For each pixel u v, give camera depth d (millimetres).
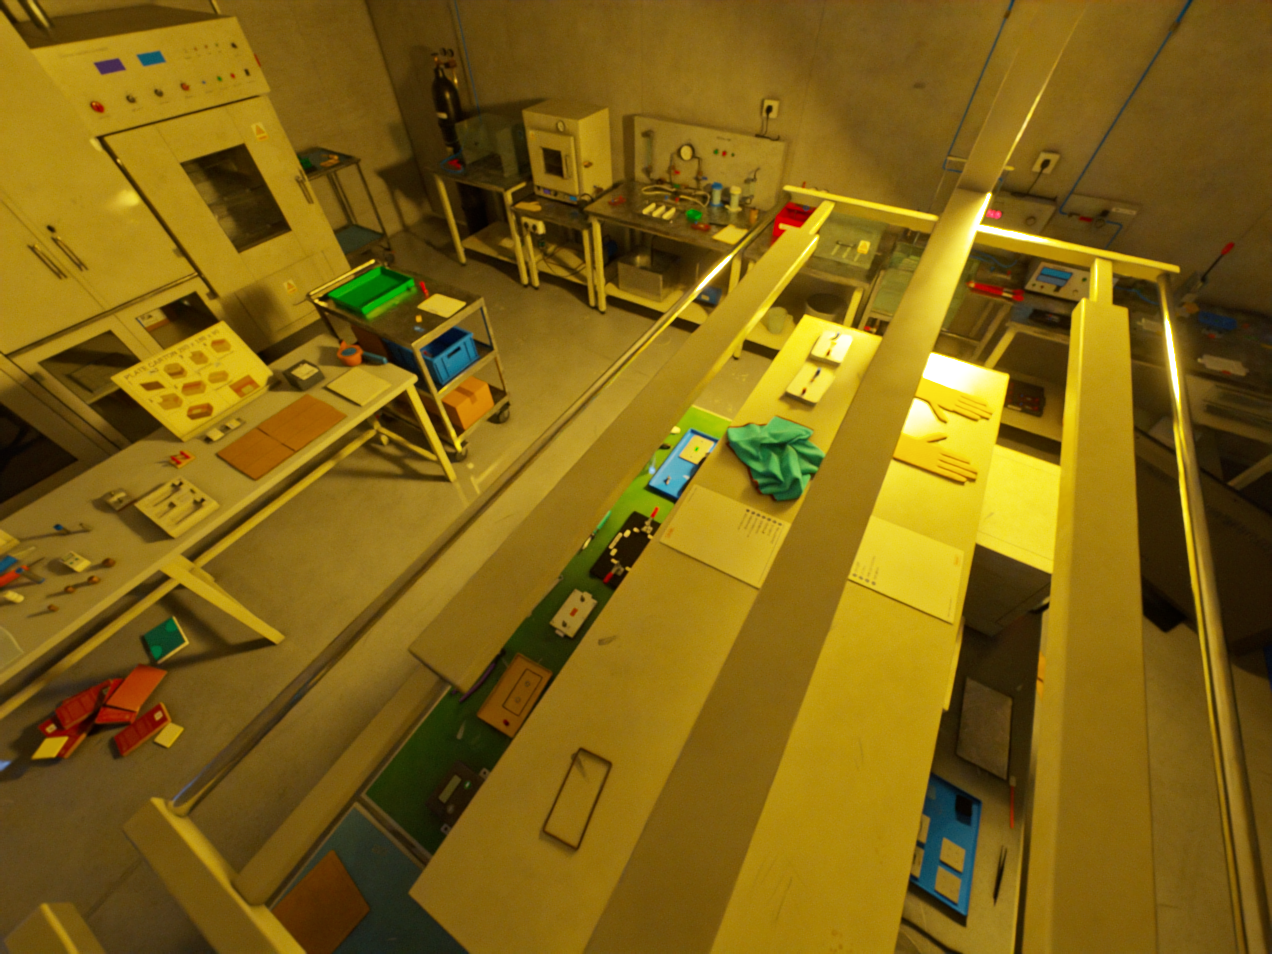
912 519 1087
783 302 3936
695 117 3363
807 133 3087
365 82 4323
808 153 3156
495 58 3829
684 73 3220
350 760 493
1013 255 2858
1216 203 2399
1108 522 662
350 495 2926
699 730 449
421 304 2639
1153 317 2533
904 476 1165
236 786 1985
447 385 2719
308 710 2166
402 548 2690
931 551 1033
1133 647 555
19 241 2287
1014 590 1359
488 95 4075
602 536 1792
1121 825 451
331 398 2284
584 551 1752
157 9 2986
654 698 853
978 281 2713
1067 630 568
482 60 3896
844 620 940
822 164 3157
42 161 2253
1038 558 1287
